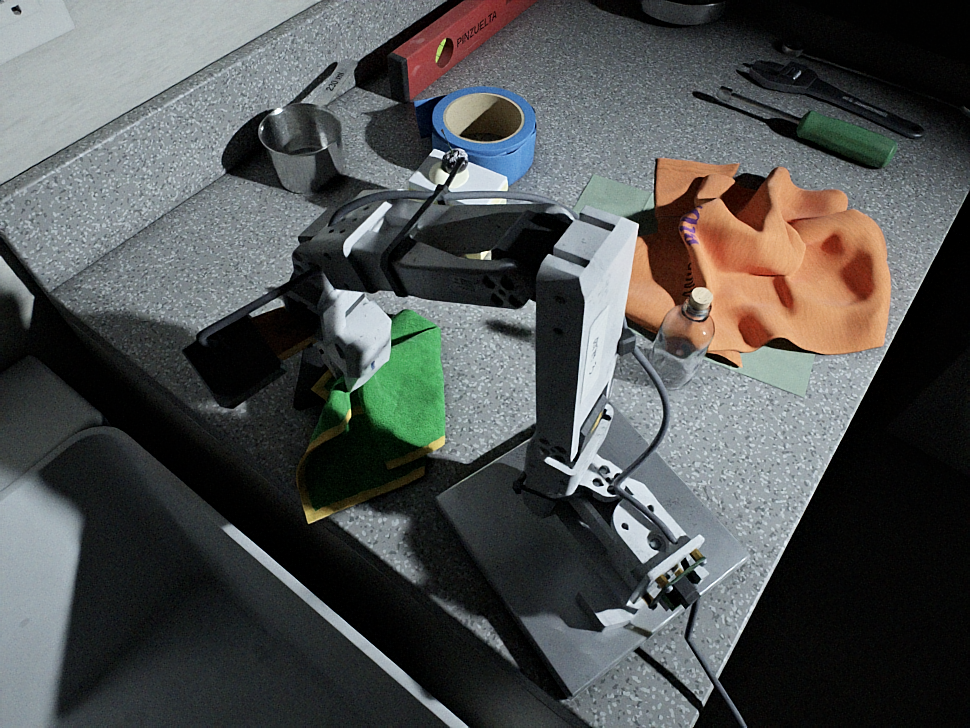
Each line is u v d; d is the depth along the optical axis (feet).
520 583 1.520
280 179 2.252
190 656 2.575
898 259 2.164
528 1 2.926
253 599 2.444
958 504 4.936
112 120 1.972
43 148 1.854
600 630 1.461
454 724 1.560
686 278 2.051
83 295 2.013
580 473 1.298
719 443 1.781
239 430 1.772
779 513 1.676
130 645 2.588
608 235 0.945
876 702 4.190
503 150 2.190
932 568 4.667
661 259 2.104
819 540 4.762
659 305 1.967
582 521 1.516
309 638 2.146
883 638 4.402
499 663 1.540
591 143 2.453
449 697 2.530
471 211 1.121
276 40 2.206
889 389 5.482
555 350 1.015
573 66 2.719
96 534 2.185
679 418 1.821
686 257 2.100
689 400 1.853
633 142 2.462
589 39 2.830
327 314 1.314
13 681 2.198
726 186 2.276
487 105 2.379
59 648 2.299
